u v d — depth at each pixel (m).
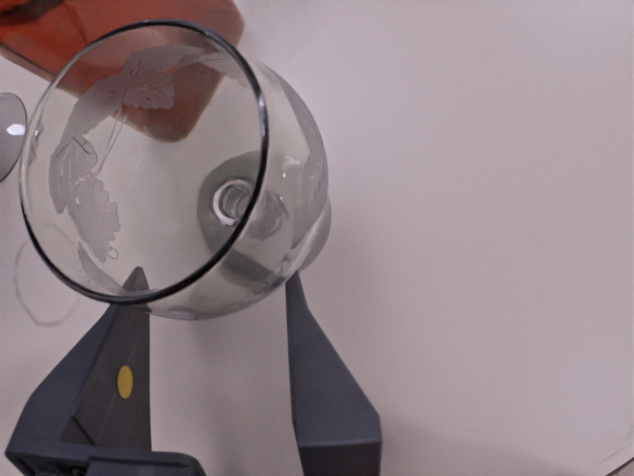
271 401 0.247
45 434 0.107
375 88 0.250
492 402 0.232
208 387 0.252
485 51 0.243
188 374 0.254
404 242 0.243
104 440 0.128
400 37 0.249
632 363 0.222
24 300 0.272
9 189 0.279
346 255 0.247
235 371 0.251
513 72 0.240
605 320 0.226
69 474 0.110
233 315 0.253
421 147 0.245
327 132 0.252
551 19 0.238
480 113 0.242
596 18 0.235
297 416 0.112
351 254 0.246
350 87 0.251
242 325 0.252
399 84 0.248
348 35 0.253
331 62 0.253
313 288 0.248
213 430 0.251
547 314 0.231
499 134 0.240
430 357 0.238
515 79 0.240
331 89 0.253
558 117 0.236
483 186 0.239
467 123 0.242
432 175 0.243
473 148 0.241
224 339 0.253
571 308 0.230
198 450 0.251
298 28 0.257
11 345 0.272
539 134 0.237
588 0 0.236
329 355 0.129
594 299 0.228
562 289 0.231
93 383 0.127
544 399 0.229
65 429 0.109
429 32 0.247
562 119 0.235
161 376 0.256
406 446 0.237
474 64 0.243
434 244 0.241
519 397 0.231
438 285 0.240
